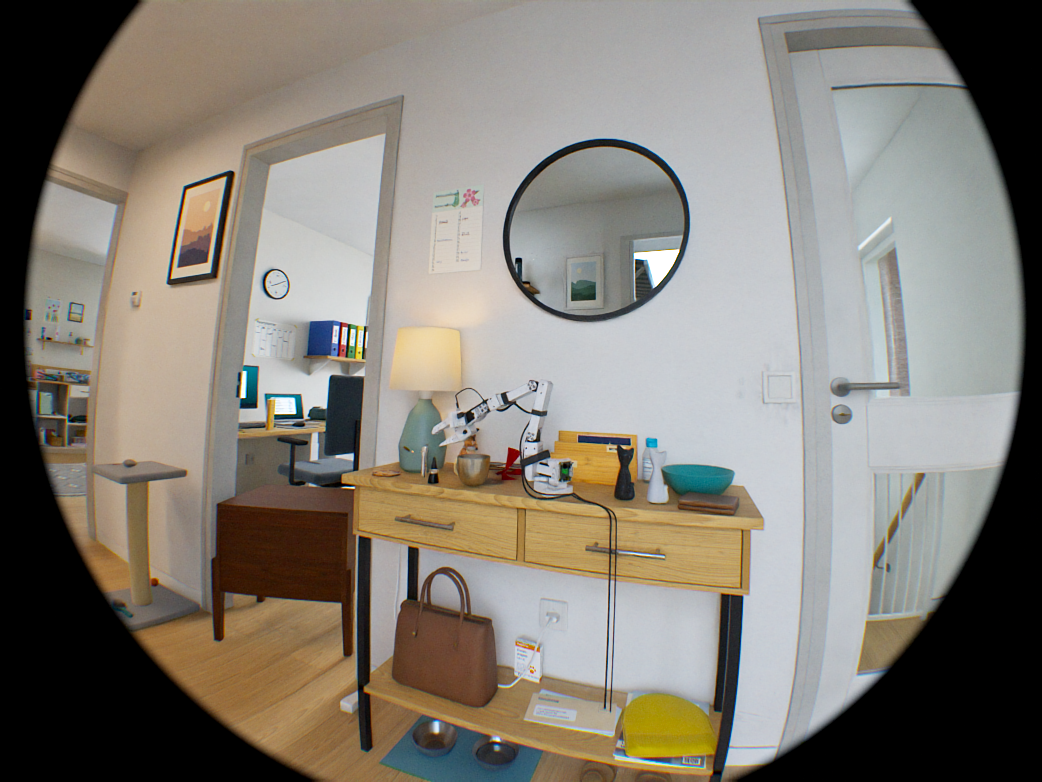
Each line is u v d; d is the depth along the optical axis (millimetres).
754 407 1088
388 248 1565
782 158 1137
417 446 1171
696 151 1238
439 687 1031
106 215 3461
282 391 3592
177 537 1796
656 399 1177
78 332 4800
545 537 940
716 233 1186
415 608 1128
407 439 1186
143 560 1565
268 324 3484
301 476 2421
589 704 1005
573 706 997
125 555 1959
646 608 1100
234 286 1888
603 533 899
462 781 937
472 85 1561
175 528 1808
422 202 1556
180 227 2087
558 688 1085
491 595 1252
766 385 1078
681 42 1302
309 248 3921
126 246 2330
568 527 926
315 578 1531
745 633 1006
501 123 1489
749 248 1149
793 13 1174
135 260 2257
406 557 1368
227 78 1890
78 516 2394
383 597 1376
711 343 1149
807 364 1046
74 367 4728
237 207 1937
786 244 1117
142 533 1583
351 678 1363
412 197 1576
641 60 1341
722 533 819
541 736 896
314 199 3303
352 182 3024
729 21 1256
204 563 1690
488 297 1404
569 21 1459
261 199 2027
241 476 3170
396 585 1336
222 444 1796
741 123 1203
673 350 1180
